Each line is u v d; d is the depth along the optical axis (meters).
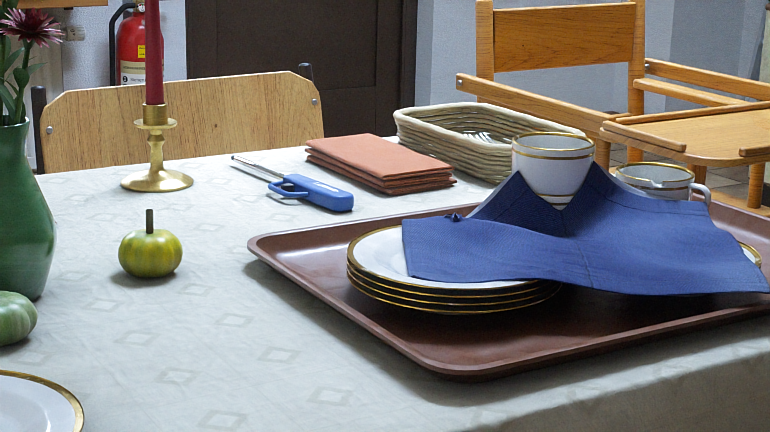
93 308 1.050
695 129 1.704
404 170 1.432
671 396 0.947
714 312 1.013
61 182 1.441
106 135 1.660
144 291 1.093
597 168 1.200
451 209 1.292
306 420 0.853
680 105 5.039
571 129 1.559
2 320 0.947
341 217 1.330
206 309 1.055
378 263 1.060
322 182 1.470
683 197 1.258
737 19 5.082
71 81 4.015
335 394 0.895
